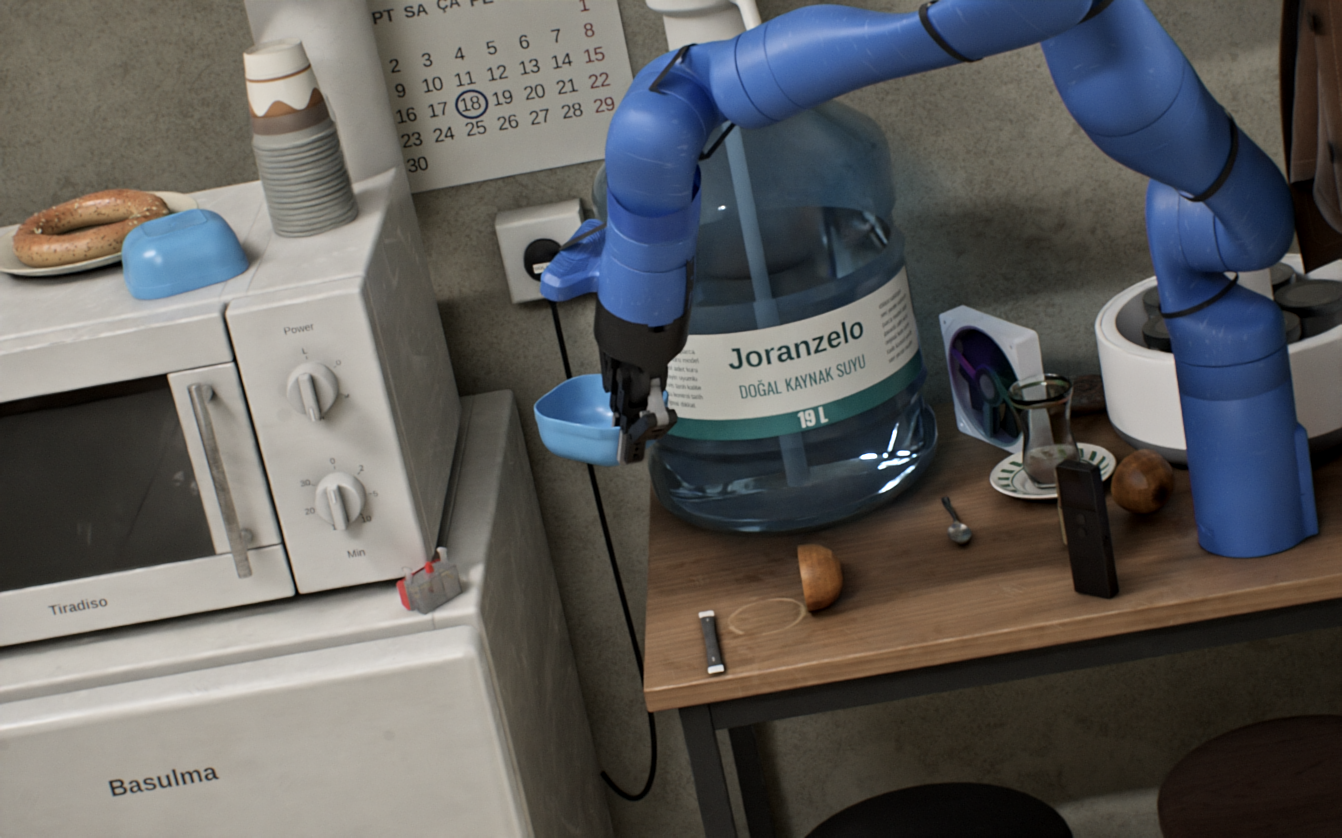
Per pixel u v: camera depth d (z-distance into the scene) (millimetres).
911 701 2961
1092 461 2603
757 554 2581
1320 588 2344
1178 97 2122
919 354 2615
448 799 2342
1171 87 2111
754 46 2077
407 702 2310
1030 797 2695
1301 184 2381
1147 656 2397
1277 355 2341
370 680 2303
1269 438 2355
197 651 2373
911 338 2594
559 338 2754
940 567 2487
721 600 2508
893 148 2746
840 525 2605
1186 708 2962
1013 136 2741
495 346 2820
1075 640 2362
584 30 2701
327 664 2313
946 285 2796
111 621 2411
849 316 2520
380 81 2577
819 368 2520
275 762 2330
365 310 2312
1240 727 2742
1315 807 2592
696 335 2517
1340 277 2633
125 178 2759
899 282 2569
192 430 2348
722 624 2465
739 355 2512
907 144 2744
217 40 2709
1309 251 2408
